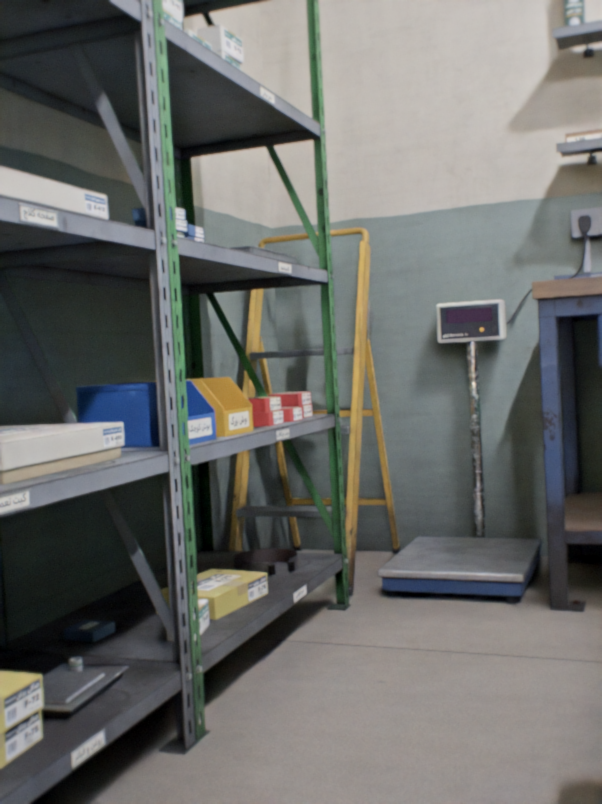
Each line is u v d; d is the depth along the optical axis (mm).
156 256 1630
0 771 1284
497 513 3136
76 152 2216
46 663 1749
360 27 3204
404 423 3234
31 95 2036
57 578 2089
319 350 2905
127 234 1543
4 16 1641
